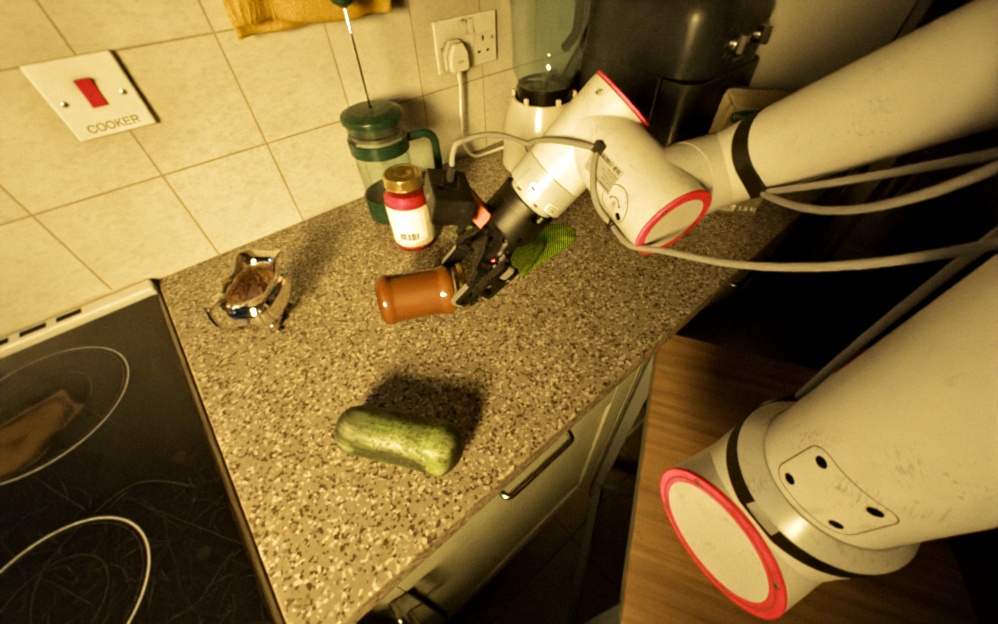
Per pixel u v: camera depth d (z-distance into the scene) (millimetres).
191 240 641
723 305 1036
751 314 1595
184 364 535
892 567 239
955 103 230
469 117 858
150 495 414
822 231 1377
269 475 426
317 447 446
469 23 730
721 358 620
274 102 609
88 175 520
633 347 532
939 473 172
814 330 1682
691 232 699
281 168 669
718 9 645
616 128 381
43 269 543
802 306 1776
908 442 178
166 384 507
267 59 574
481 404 479
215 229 655
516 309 583
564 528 1191
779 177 342
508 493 514
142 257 610
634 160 363
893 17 682
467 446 443
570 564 1128
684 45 684
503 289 611
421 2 666
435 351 534
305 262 664
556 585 1095
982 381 149
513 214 456
